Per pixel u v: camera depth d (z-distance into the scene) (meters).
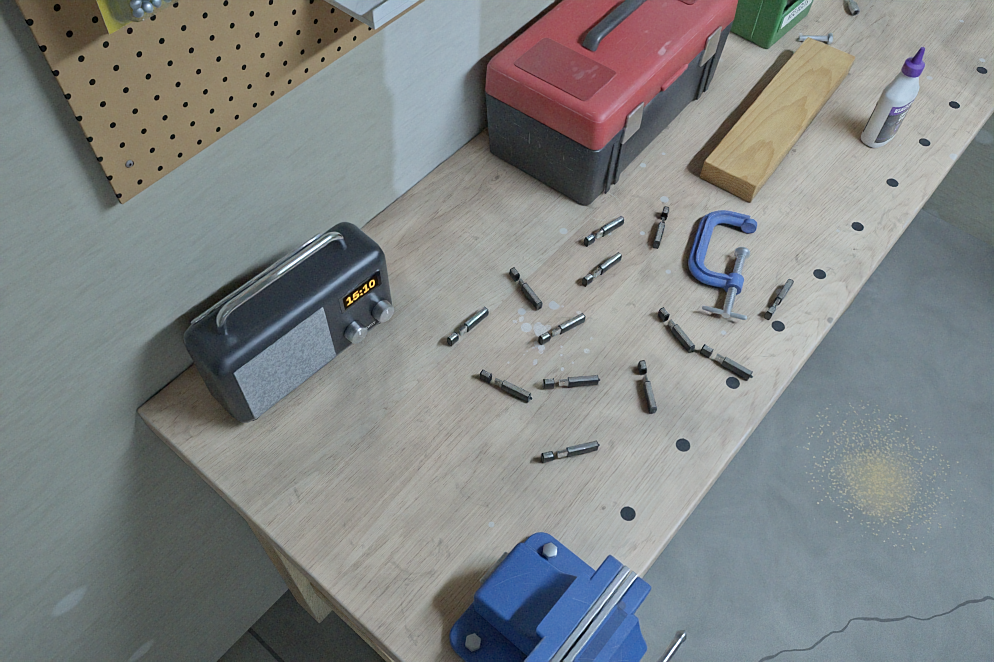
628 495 1.019
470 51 1.227
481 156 1.341
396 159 1.233
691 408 1.087
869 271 1.216
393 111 1.162
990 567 1.864
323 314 1.013
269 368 0.998
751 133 1.320
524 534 0.991
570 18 1.252
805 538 1.900
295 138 1.036
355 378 1.109
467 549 0.981
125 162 0.824
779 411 2.083
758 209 1.281
